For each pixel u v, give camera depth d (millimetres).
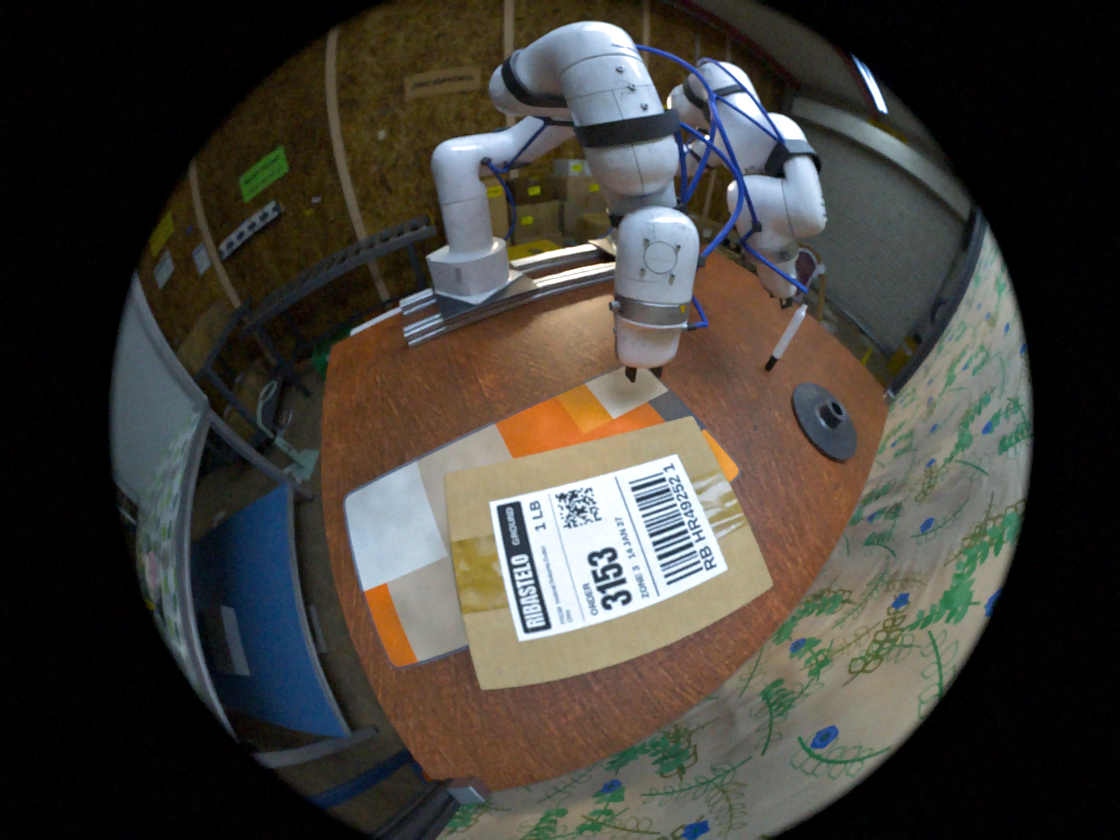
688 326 288
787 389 388
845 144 944
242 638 354
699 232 2029
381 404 362
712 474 191
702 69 123
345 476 293
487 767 115
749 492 290
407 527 260
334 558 231
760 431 340
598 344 430
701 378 393
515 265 540
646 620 137
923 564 68
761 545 252
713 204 2564
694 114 214
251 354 1270
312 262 1236
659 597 144
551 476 191
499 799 78
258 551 659
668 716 155
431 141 1089
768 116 111
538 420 342
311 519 1014
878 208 1176
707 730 111
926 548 74
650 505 178
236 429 922
